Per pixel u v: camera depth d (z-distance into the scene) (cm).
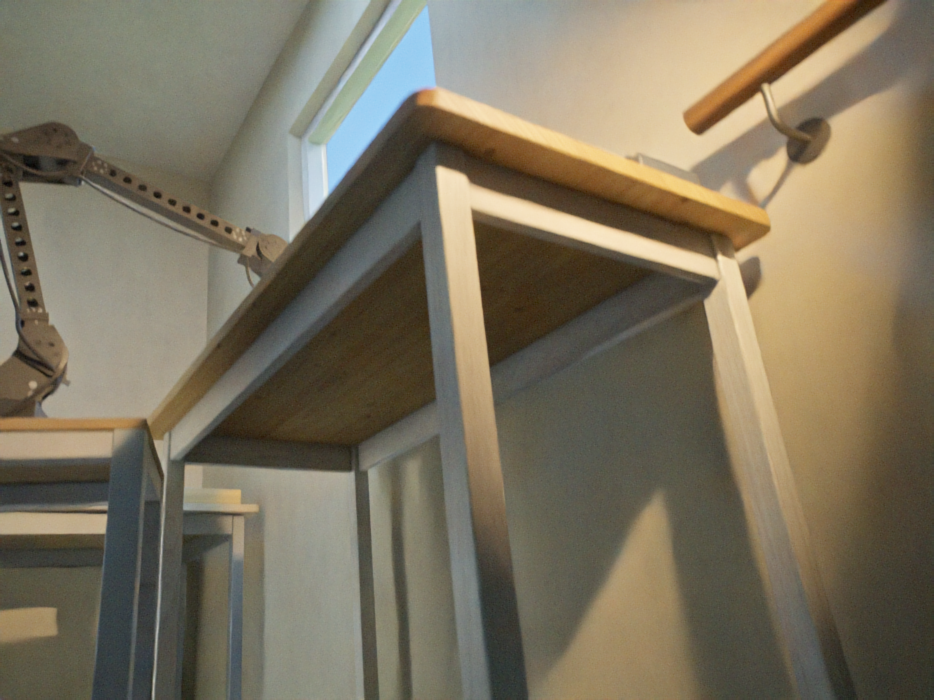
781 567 79.0
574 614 116.6
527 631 125.3
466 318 64.9
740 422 85.0
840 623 82.9
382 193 78.1
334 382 129.8
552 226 76.6
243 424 147.8
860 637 81.1
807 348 89.7
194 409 134.8
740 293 90.0
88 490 123.9
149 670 116.4
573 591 117.4
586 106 129.2
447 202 68.7
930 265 79.8
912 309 80.6
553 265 96.0
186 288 327.4
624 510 110.5
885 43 87.4
